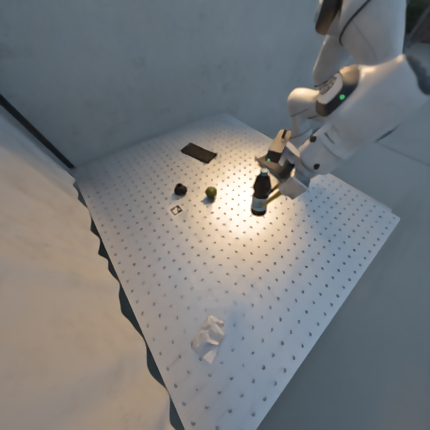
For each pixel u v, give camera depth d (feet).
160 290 2.108
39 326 1.012
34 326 0.987
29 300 1.061
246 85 5.462
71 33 2.577
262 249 2.426
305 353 1.763
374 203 2.922
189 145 3.807
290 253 2.393
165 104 4.197
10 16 2.182
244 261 2.363
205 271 2.244
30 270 1.130
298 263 2.311
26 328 0.940
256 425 1.481
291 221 2.703
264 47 4.952
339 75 0.938
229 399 1.570
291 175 1.106
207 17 3.563
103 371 1.145
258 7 4.096
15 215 1.400
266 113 7.175
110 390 1.156
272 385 1.625
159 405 1.386
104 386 1.118
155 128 4.441
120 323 1.733
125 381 1.328
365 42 1.133
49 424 0.760
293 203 2.915
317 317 1.948
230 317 1.945
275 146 1.089
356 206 2.883
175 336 1.841
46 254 1.382
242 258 2.349
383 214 2.789
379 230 2.614
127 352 1.466
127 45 3.061
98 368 1.117
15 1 2.138
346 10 1.111
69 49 2.666
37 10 2.274
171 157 3.630
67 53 2.680
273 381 1.668
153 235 2.549
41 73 2.645
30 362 0.821
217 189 3.097
